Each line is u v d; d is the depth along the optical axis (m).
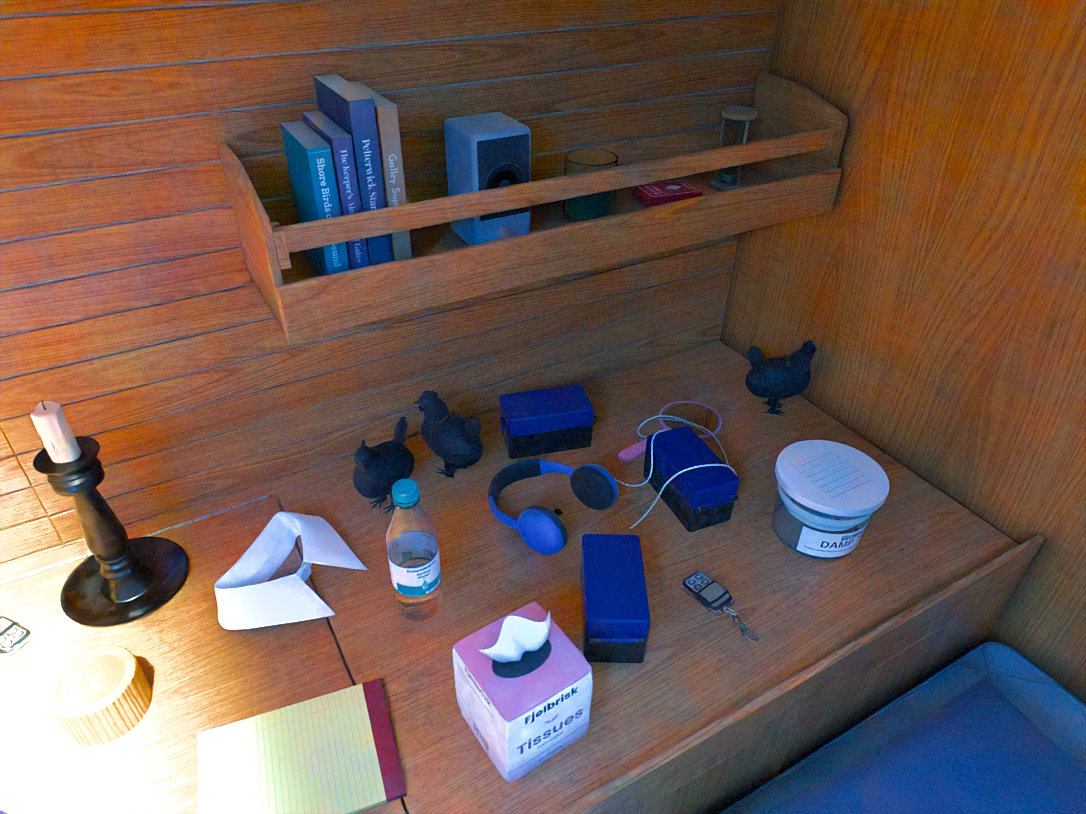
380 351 1.192
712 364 1.515
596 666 0.938
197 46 0.853
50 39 0.785
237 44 0.871
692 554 1.093
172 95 0.866
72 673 0.856
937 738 0.919
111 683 0.846
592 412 1.247
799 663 0.944
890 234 1.164
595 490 1.134
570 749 0.849
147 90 0.851
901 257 1.159
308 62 0.919
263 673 0.925
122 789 0.807
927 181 1.085
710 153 1.062
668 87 1.198
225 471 1.167
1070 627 1.091
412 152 1.045
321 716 0.870
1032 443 1.061
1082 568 1.050
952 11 0.986
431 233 1.085
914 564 1.082
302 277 0.964
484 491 1.199
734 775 0.945
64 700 0.828
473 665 0.793
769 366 1.324
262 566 1.042
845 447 1.111
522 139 0.968
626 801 0.809
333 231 0.847
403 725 0.870
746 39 1.224
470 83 1.040
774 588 1.043
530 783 0.817
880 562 1.084
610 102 1.160
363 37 0.935
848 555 1.095
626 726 0.872
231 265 1.003
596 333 1.409
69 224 0.883
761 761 0.970
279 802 0.789
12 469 1.002
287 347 1.108
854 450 1.106
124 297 0.957
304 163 0.861
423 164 1.062
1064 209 0.937
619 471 1.243
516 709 0.752
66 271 0.908
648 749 0.850
